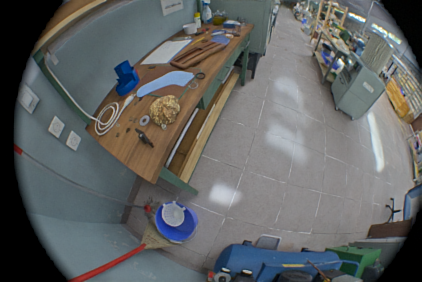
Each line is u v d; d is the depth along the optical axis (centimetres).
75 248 17.1
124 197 90.0
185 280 49.9
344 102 127.7
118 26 38.0
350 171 110.3
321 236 82.6
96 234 42.4
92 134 43.1
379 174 99.3
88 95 42.1
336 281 18.7
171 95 45.6
